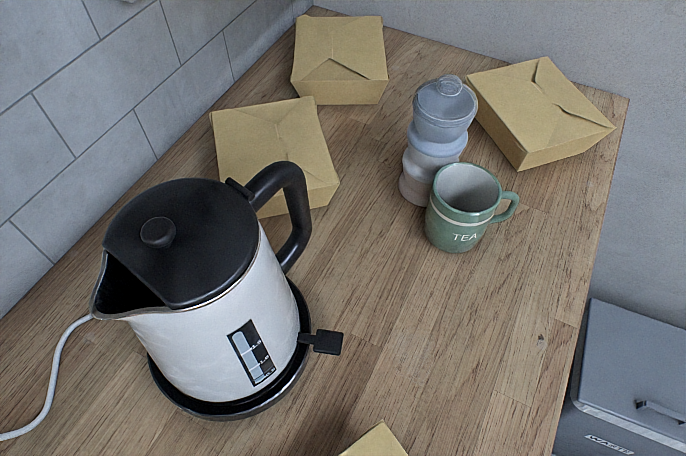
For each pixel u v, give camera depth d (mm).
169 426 473
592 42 736
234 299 342
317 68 718
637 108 782
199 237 340
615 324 1003
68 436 467
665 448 938
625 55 728
